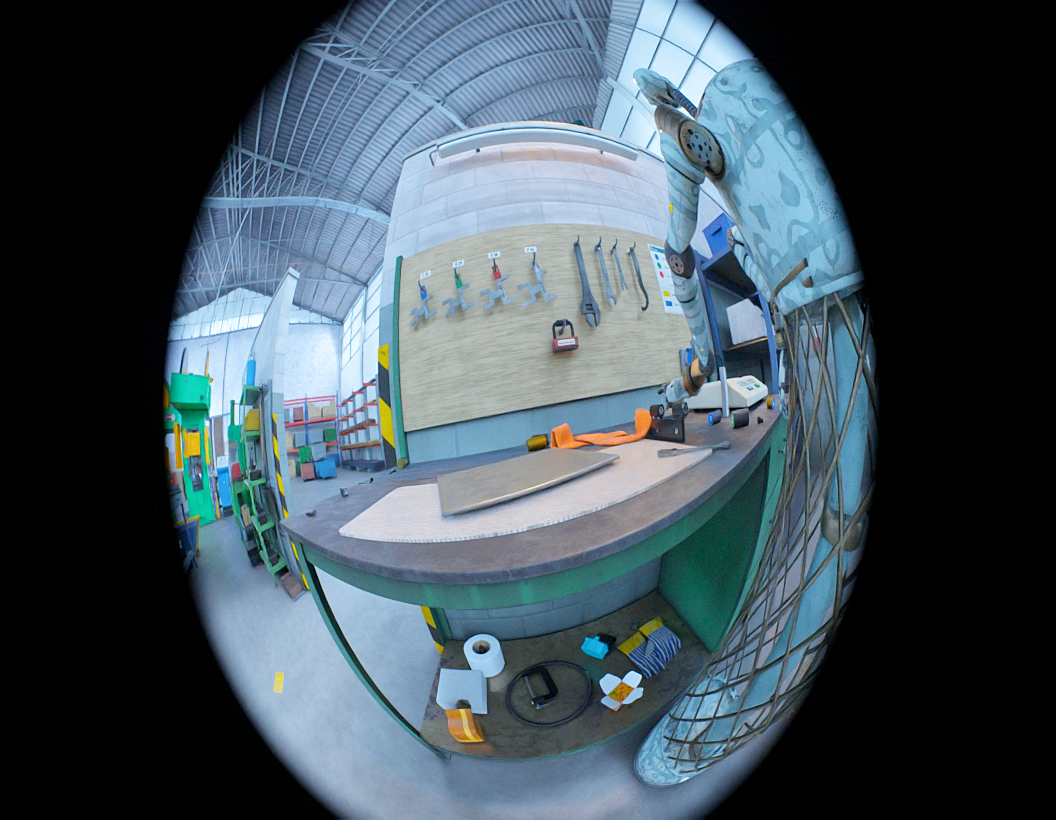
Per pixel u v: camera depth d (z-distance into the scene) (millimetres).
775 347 346
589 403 883
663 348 868
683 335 873
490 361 847
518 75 2301
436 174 861
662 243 871
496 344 847
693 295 305
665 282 868
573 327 855
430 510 312
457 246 841
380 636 871
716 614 342
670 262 297
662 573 837
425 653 866
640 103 1459
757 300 886
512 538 220
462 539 227
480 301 845
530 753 235
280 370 937
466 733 270
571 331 811
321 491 4572
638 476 287
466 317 844
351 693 258
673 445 370
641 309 865
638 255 865
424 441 865
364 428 8856
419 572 169
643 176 898
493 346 847
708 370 368
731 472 180
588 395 857
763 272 100
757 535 240
